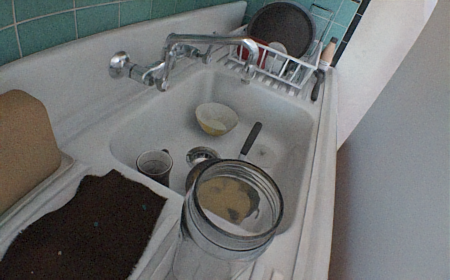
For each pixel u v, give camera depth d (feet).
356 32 3.234
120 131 1.613
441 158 0.993
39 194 1.059
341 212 1.815
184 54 1.964
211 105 2.689
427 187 1.010
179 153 2.269
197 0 2.374
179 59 1.908
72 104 1.381
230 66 2.693
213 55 2.863
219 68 2.630
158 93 1.962
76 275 0.814
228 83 2.637
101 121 1.550
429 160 1.077
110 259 0.911
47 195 1.045
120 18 1.546
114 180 1.181
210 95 2.757
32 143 0.911
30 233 0.886
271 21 2.835
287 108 2.524
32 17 0.986
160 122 2.088
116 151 1.620
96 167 1.274
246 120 2.772
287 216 1.510
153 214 1.115
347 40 3.313
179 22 2.084
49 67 1.118
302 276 1.071
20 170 0.899
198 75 2.483
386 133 1.670
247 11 3.660
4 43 0.910
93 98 1.533
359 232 1.423
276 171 2.388
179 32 2.168
